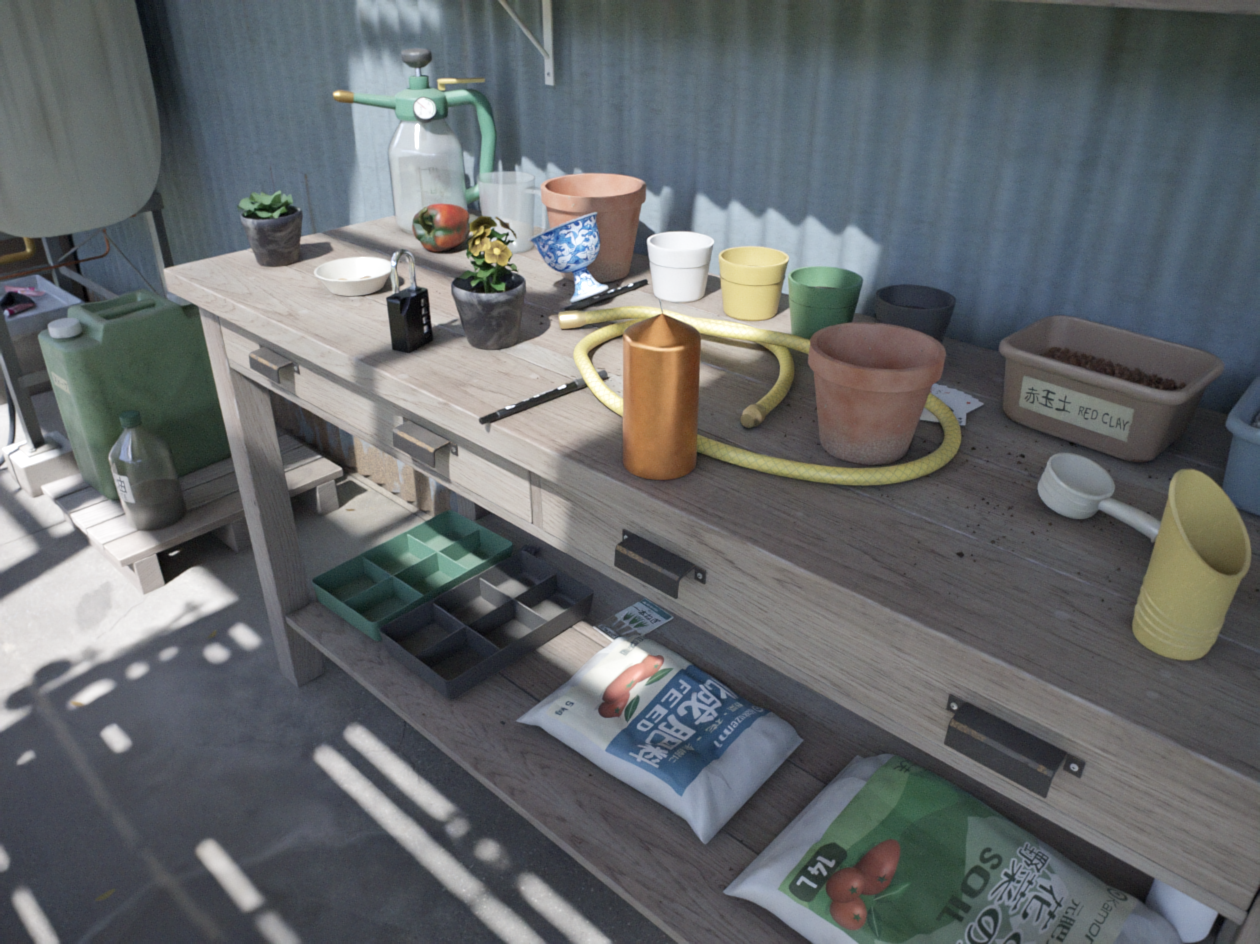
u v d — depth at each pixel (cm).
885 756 133.4
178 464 228.8
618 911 140.5
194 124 244.4
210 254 265.5
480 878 145.5
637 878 125.6
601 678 148.9
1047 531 81.9
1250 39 90.2
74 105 218.5
